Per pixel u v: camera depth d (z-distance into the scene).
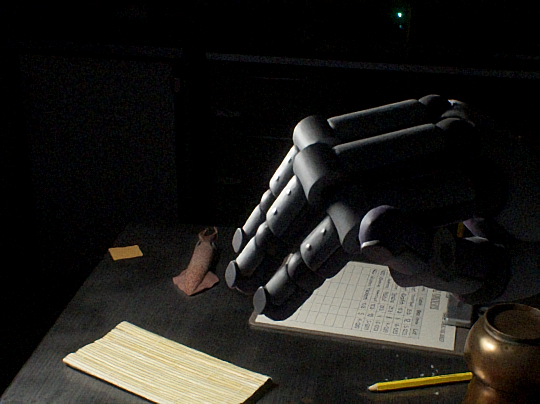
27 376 1.077
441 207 0.309
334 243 0.306
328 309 1.240
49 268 3.102
